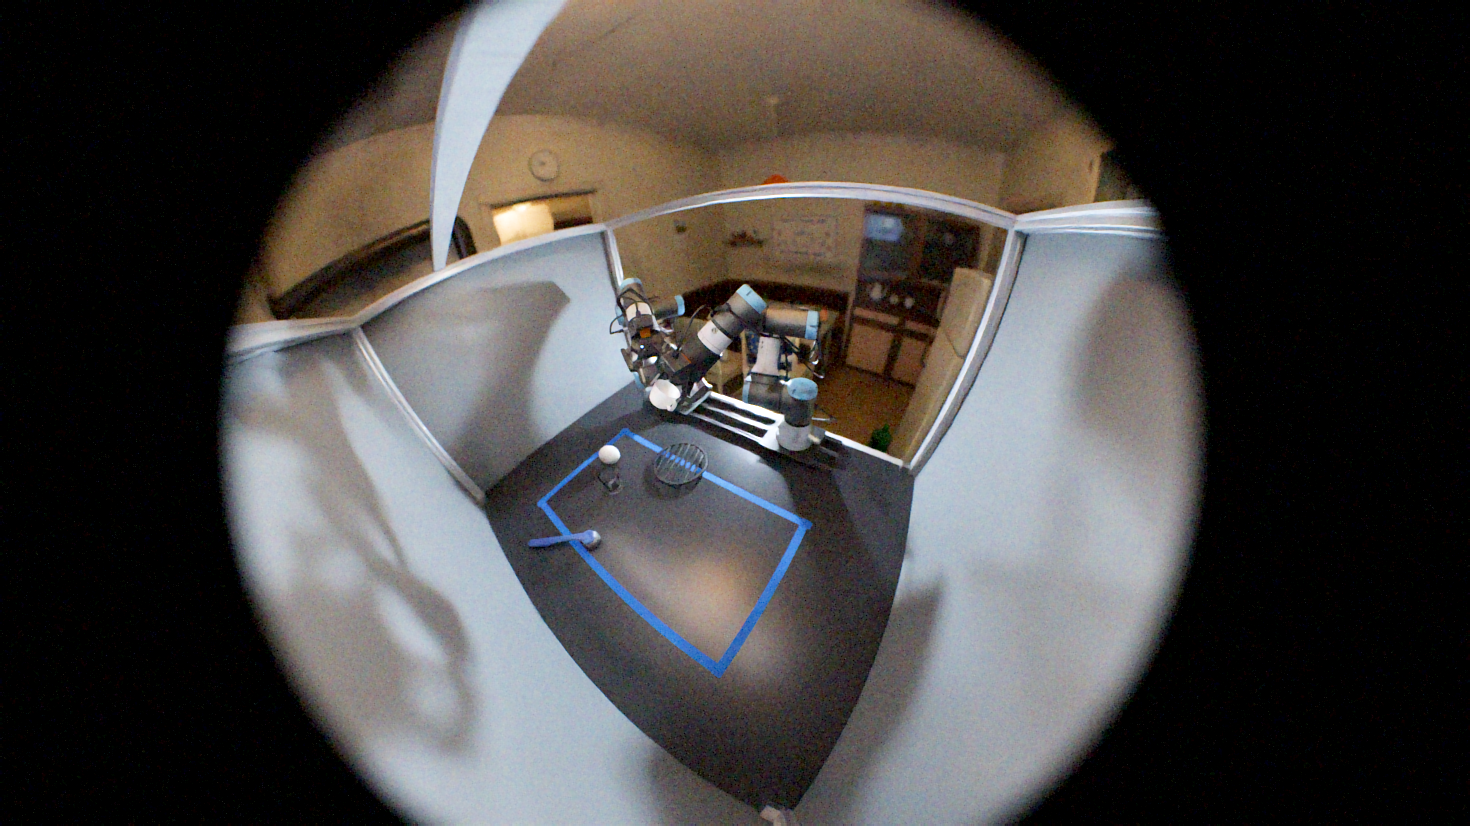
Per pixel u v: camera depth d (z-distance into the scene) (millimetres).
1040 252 169
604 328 1012
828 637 413
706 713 326
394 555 173
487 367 665
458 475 647
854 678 339
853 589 481
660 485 761
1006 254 249
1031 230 171
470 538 451
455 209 166
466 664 159
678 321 1860
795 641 419
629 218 715
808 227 2254
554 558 586
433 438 556
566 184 1186
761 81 774
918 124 854
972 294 677
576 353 946
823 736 265
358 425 216
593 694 323
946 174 1123
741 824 127
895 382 2411
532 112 688
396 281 653
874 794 100
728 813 147
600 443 925
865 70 491
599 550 608
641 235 1919
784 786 201
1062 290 136
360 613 75
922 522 494
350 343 251
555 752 136
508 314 662
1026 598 122
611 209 1572
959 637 189
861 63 445
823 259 2405
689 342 488
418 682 84
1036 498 164
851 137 1366
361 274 466
